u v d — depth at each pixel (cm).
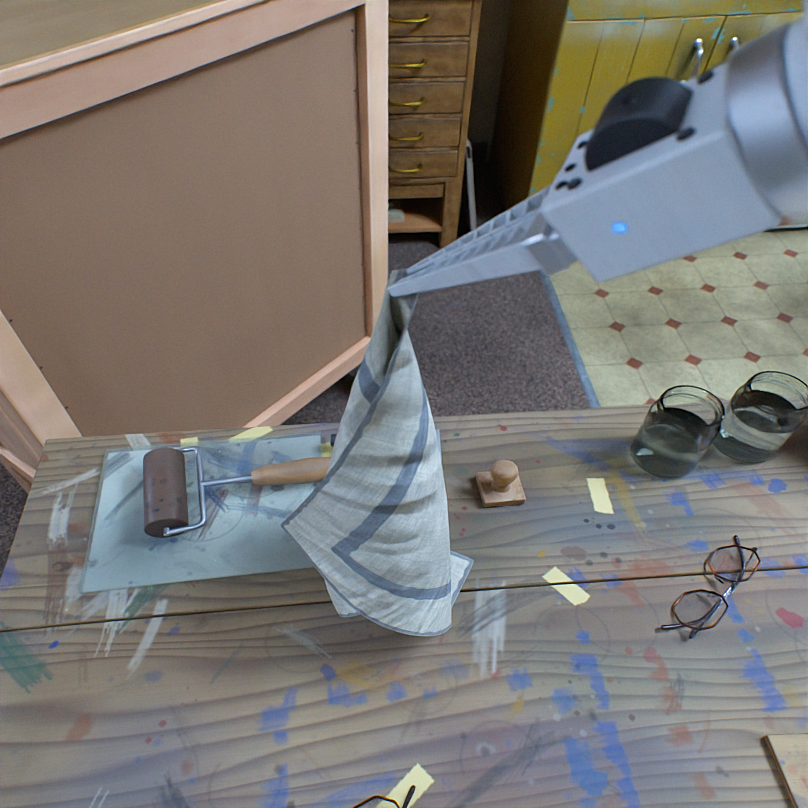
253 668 65.0
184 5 84.5
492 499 76.8
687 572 72.8
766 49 22.0
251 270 121.0
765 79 21.7
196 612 68.8
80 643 66.3
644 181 24.4
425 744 61.0
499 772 59.7
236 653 65.9
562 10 177.3
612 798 58.7
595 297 216.0
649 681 65.1
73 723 61.6
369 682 64.4
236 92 98.3
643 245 26.5
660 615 69.5
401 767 59.8
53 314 94.9
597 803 58.5
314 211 125.5
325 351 155.3
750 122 22.0
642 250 26.7
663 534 75.8
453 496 78.4
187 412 129.0
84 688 63.6
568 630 68.2
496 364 195.2
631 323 208.1
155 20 81.3
